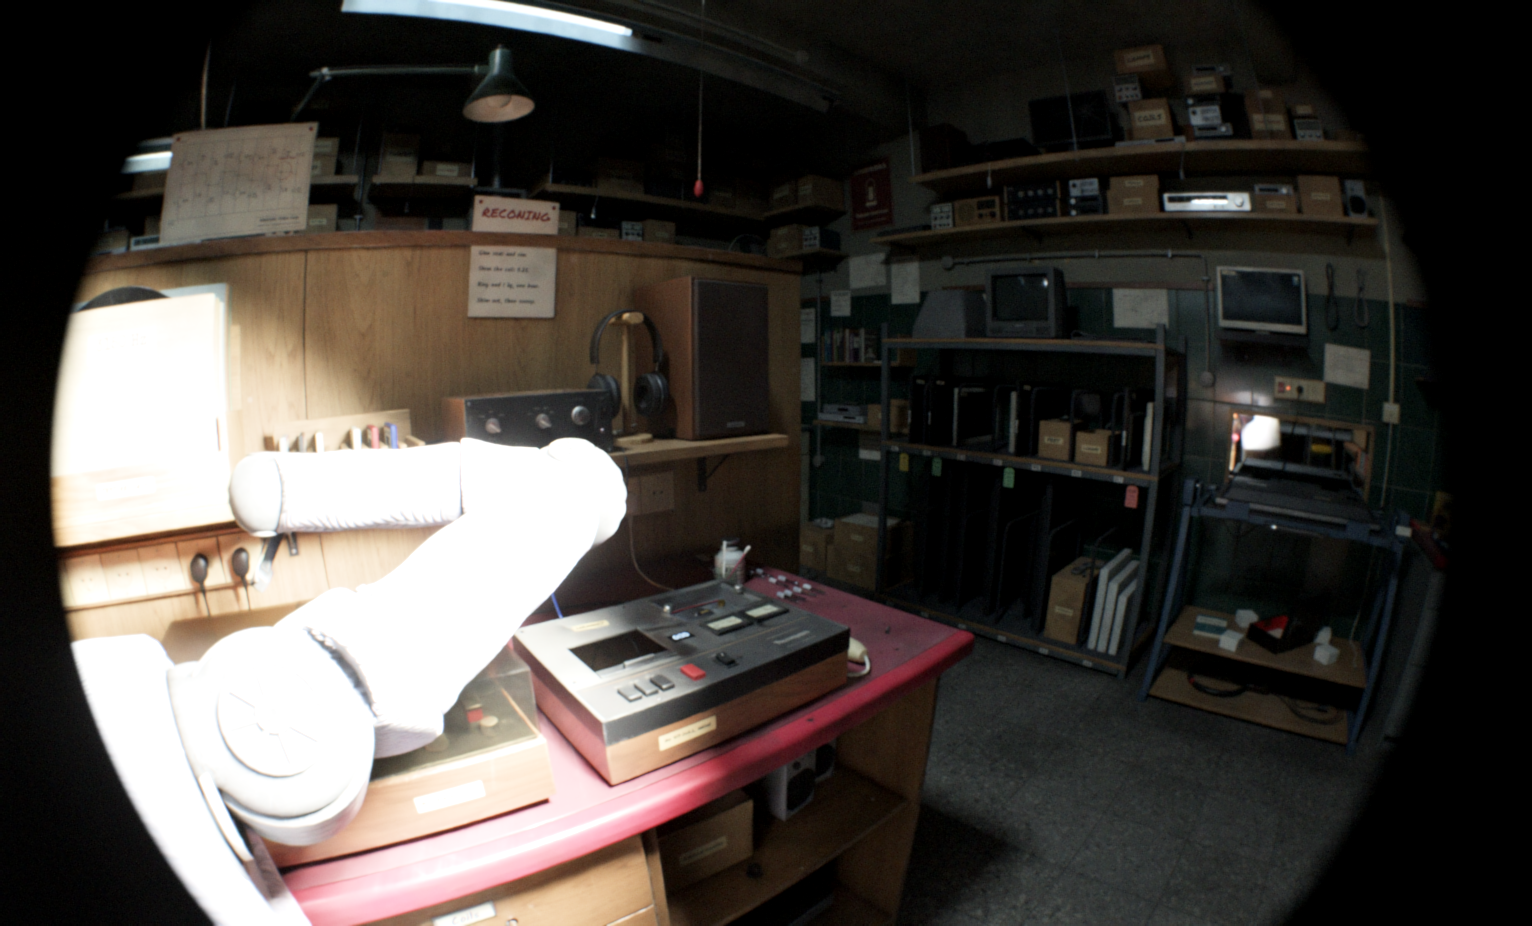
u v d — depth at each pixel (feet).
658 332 3.734
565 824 1.690
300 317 2.713
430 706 0.906
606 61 9.082
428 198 9.368
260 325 2.552
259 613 2.701
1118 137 7.720
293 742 0.660
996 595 9.520
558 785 1.895
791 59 8.111
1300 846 3.279
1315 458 6.154
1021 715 6.787
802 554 13.111
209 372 1.899
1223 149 5.656
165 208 1.968
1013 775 5.614
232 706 0.621
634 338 4.211
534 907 1.685
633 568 4.333
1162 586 8.252
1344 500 4.910
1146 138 6.605
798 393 5.308
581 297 3.899
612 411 3.543
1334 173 5.009
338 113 7.309
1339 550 5.916
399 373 3.182
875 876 3.747
